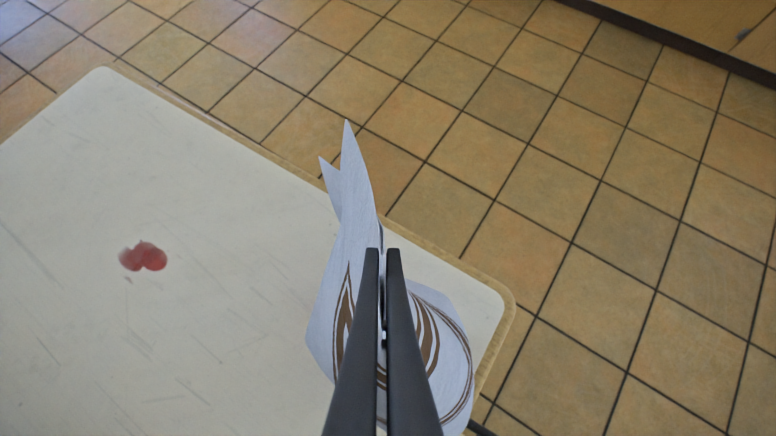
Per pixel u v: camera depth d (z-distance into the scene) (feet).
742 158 4.350
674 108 4.687
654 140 4.484
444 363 0.596
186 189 1.476
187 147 1.564
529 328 3.565
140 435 1.109
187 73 5.066
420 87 4.886
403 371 0.185
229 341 1.225
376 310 0.233
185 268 1.335
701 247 3.881
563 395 3.305
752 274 3.747
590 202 4.135
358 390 0.174
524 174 4.295
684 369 3.376
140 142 1.579
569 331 3.540
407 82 4.930
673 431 3.164
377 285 0.259
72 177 1.509
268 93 4.882
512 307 1.261
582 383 3.343
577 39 5.242
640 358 3.425
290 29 5.410
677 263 3.810
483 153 4.428
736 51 4.516
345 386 0.176
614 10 5.202
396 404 0.168
